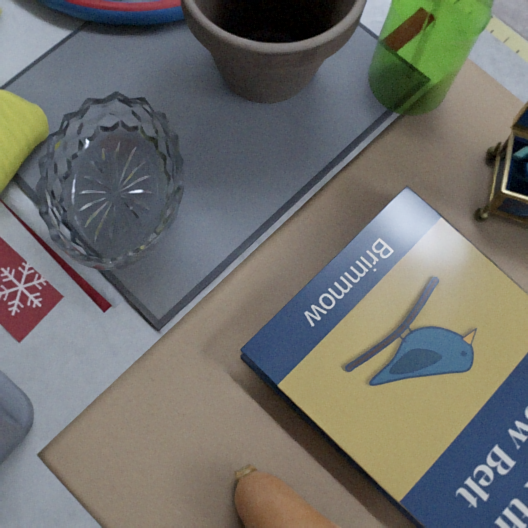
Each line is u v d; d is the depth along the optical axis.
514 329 0.417
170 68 0.491
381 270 0.426
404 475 0.386
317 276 0.423
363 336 0.412
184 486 0.400
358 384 0.402
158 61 0.493
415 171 0.475
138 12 0.488
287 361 0.405
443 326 0.416
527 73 0.508
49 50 0.493
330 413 0.396
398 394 0.401
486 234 0.461
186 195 0.458
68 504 0.394
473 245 0.434
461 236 0.436
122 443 0.407
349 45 0.504
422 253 0.431
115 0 0.502
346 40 0.406
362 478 0.406
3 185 0.444
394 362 0.408
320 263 0.450
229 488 0.401
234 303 0.439
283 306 0.439
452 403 0.401
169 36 0.500
